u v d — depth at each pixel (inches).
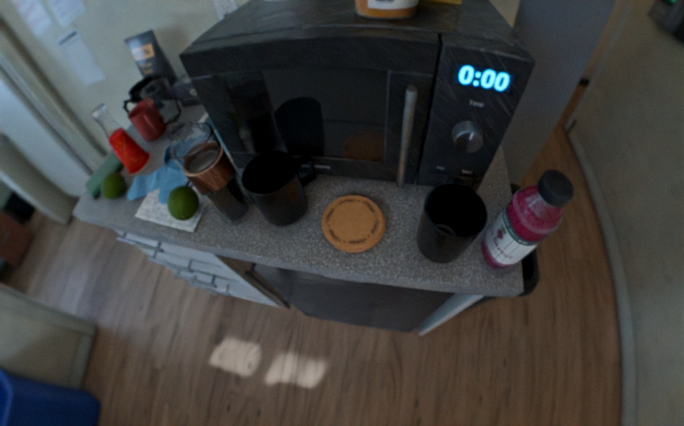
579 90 86.83
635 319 36.37
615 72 44.07
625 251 43.71
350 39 10.08
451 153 14.81
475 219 13.97
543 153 67.19
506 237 12.44
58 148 38.46
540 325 44.31
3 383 17.92
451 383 41.15
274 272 25.04
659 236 33.21
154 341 46.72
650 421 22.88
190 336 47.52
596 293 45.58
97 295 52.18
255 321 49.07
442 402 39.58
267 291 25.74
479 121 12.43
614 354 37.84
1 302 22.70
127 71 28.65
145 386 41.42
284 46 10.73
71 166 44.73
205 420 38.83
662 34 25.30
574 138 67.33
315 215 17.91
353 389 42.03
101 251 59.13
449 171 16.15
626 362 35.04
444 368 42.68
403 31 10.00
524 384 39.05
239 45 10.79
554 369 39.38
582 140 63.43
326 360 44.92
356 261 16.10
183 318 49.50
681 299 25.08
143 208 19.21
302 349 46.10
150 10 20.69
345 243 16.31
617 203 47.99
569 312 44.62
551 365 39.91
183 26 23.15
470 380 41.01
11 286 53.14
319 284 25.59
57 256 59.14
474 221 14.11
